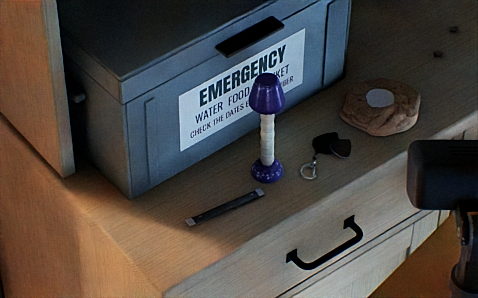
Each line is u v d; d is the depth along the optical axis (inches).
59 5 67.97
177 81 67.19
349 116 74.31
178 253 67.95
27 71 68.50
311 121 74.51
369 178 72.03
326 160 72.46
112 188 70.97
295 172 71.84
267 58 70.96
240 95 71.28
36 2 63.43
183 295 68.58
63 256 77.14
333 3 71.78
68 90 68.25
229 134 72.70
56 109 67.89
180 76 67.11
